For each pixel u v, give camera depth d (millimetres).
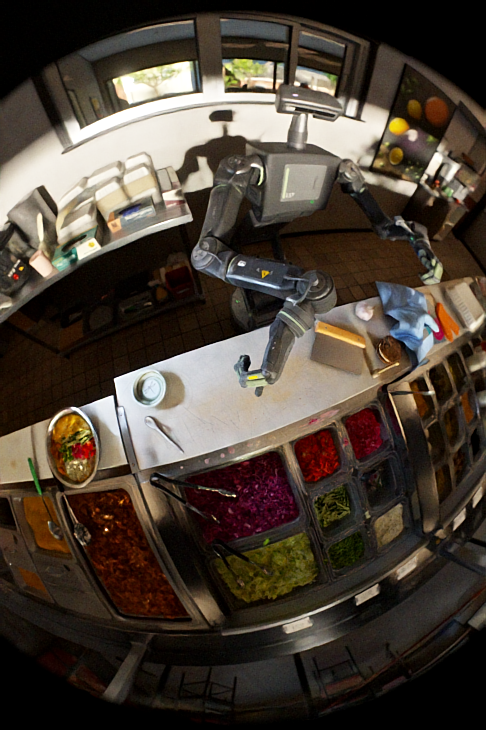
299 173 441
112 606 302
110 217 761
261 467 526
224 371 508
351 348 507
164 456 450
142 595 340
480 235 1647
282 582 410
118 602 327
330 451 522
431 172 1130
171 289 1347
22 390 1458
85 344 1466
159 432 461
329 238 1894
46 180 559
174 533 403
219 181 418
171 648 233
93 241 716
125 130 544
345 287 1684
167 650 227
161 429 469
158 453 452
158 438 463
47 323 1678
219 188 422
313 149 398
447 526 329
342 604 293
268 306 1293
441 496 439
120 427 491
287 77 379
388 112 471
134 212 759
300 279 310
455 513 333
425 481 407
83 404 1417
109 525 433
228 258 411
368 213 589
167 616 310
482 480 348
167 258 1688
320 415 485
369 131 705
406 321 457
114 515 427
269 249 1824
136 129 566
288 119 691
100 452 454
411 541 368
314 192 522
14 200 511
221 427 469
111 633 231
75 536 372
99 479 449
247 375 338
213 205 445
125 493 453
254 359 515
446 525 326
